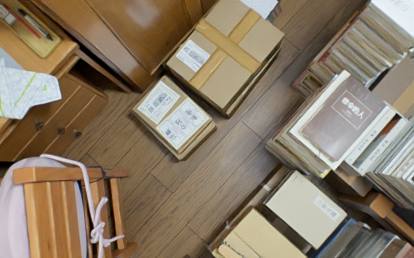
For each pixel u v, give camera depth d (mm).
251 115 1847
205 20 1527
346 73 1108
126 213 1836
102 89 1887
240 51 1512
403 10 841
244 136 1841
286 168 1554
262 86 1856
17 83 1107
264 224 1384
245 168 1829
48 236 1016
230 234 1386
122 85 1729
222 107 1500
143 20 1290
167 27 1493
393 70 1487
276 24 1876
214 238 1599
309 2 1878
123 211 1837
